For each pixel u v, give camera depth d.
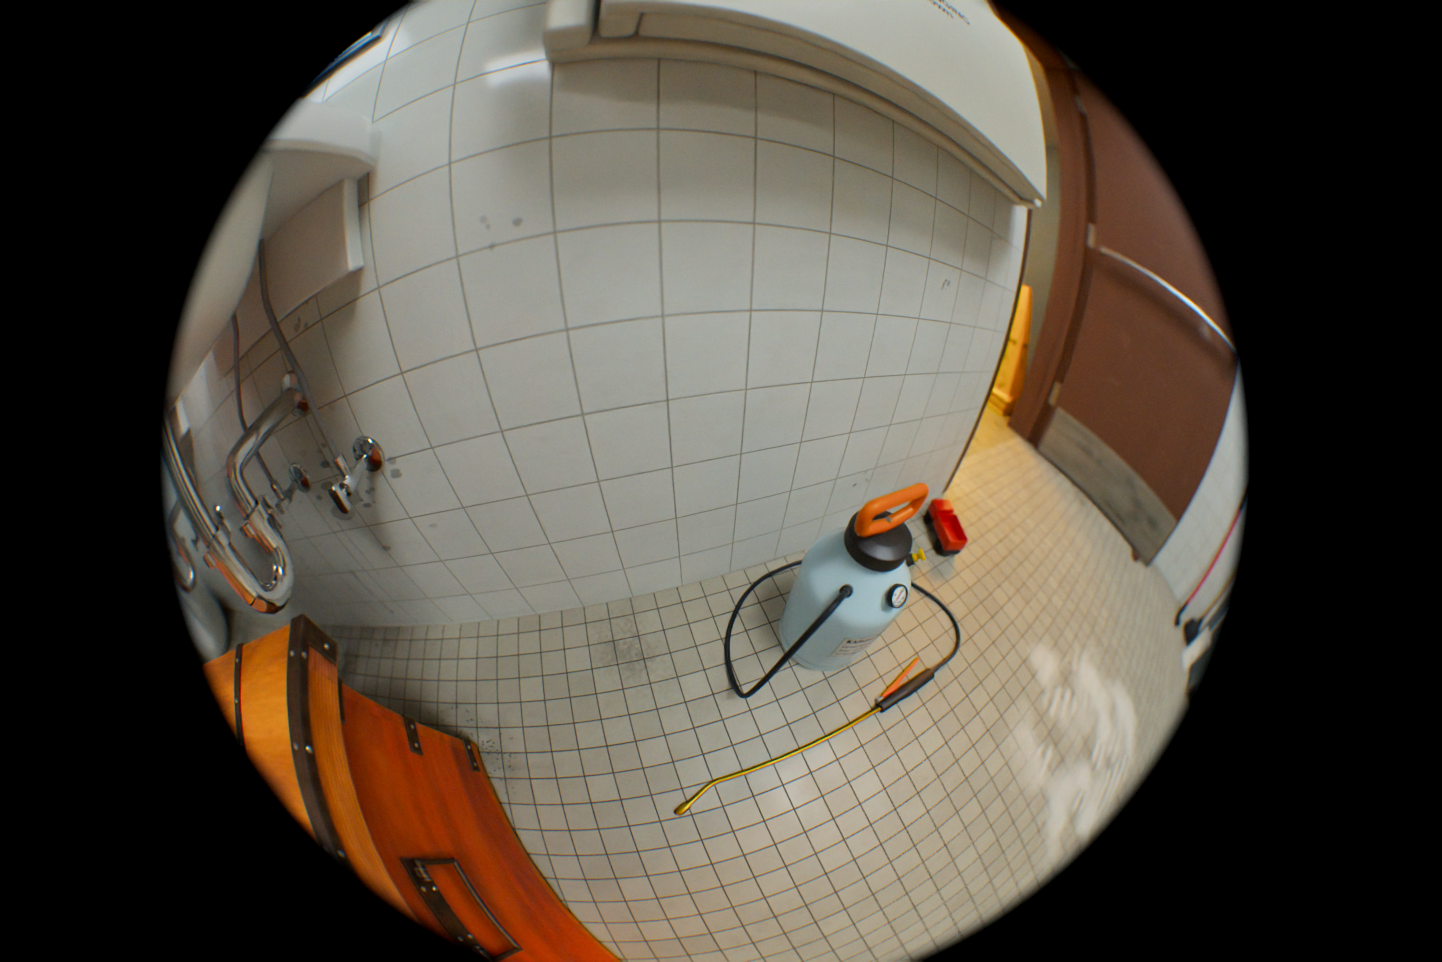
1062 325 0.805
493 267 0.256
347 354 0.224
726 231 0.310
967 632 0.524
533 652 0.531
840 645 0.430
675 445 0.461
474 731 0.372
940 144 0.249
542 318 0.308
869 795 0.307
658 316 0.349
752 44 0.135
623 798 0.329
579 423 0.395
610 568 0.576
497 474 0.395
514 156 0.193
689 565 0.641
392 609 0.468
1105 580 0.486
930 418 0.624
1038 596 0.541
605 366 0.364
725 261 0.332
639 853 0.247
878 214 0.331
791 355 0.432
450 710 0.390
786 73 0.180
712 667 0.534
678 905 0.162
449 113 0.126
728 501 0.563
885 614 0.385
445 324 0.268
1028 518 0.768
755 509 0.599
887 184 0.304
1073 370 0.795
